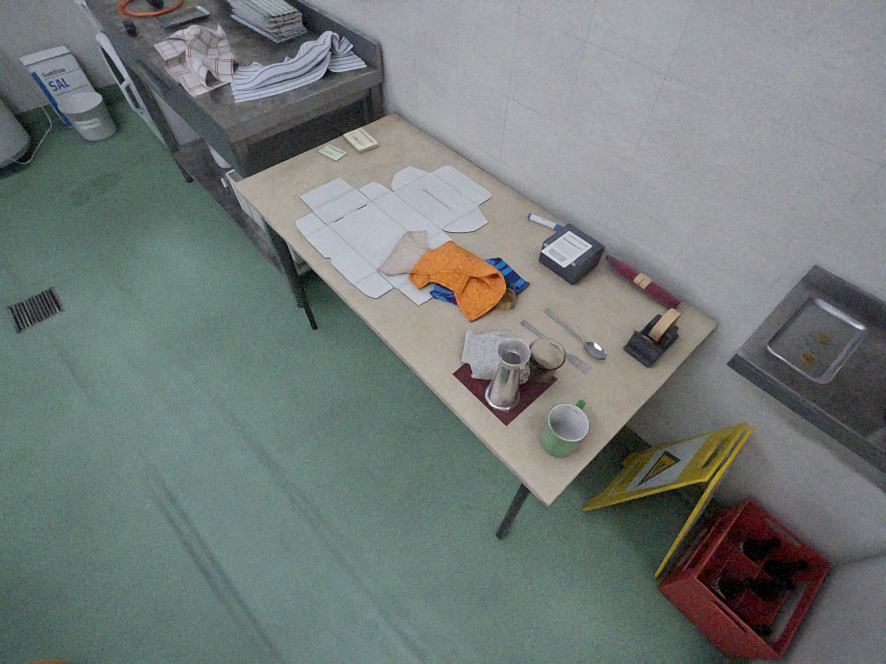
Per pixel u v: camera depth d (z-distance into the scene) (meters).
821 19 0.690
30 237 2.344
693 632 1.372
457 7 1.198
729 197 0.937
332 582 1.441
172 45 1.660
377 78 1.592
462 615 1.392
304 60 1.503
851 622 1.043
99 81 3.019
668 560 1.391
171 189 2.583
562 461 0.907
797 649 1.128
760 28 0.750
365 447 1.702
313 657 1.328
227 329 2.014
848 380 0.770
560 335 1.087
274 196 1.381
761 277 0.978
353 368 1.903
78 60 2.884
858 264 0.829
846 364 0.789
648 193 1.072
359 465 1.662
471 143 1.451
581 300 1.152
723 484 1.433
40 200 2.516
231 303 2.101
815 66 0.725
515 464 0.902
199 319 2.045
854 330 0.828
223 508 1.570
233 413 1.778
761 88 0.794
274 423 1.755
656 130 0.976
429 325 1.101
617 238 1.216
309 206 1.351
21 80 2.764
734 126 0.858
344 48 1.610
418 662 1.323
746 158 0.873
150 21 1.784
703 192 0.972
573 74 1.051
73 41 2.813
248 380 1.865
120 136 2.889
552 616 1.393
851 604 1.089
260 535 1.520
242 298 2.119
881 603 1.010
